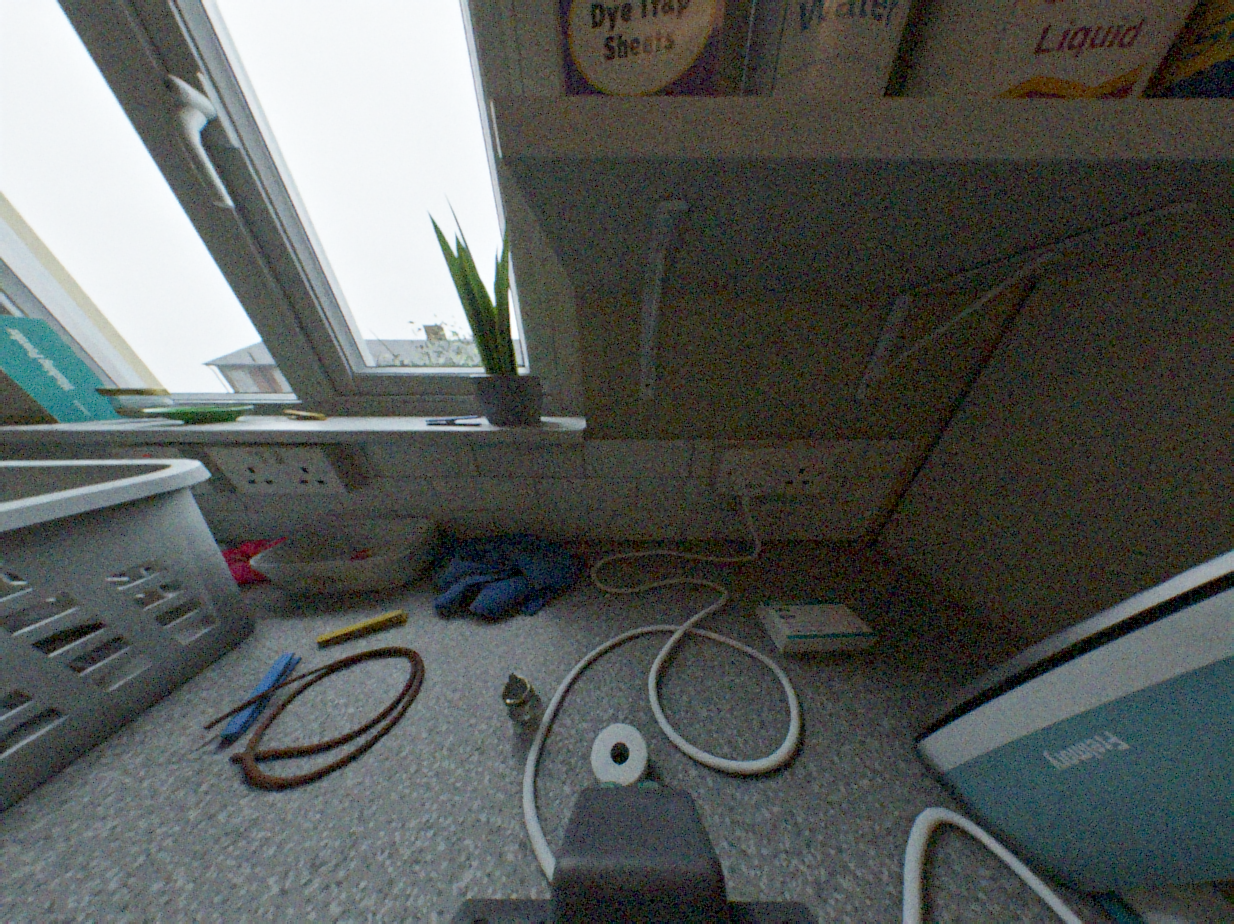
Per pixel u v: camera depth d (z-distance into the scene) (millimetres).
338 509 447
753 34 159
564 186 141
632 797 74
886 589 370
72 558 191
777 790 187
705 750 207
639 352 335
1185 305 214
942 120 117
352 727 221
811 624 288
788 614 300
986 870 156
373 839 166
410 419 453
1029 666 154
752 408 370
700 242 196
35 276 433
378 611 333
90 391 411
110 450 357
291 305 425
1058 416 276
